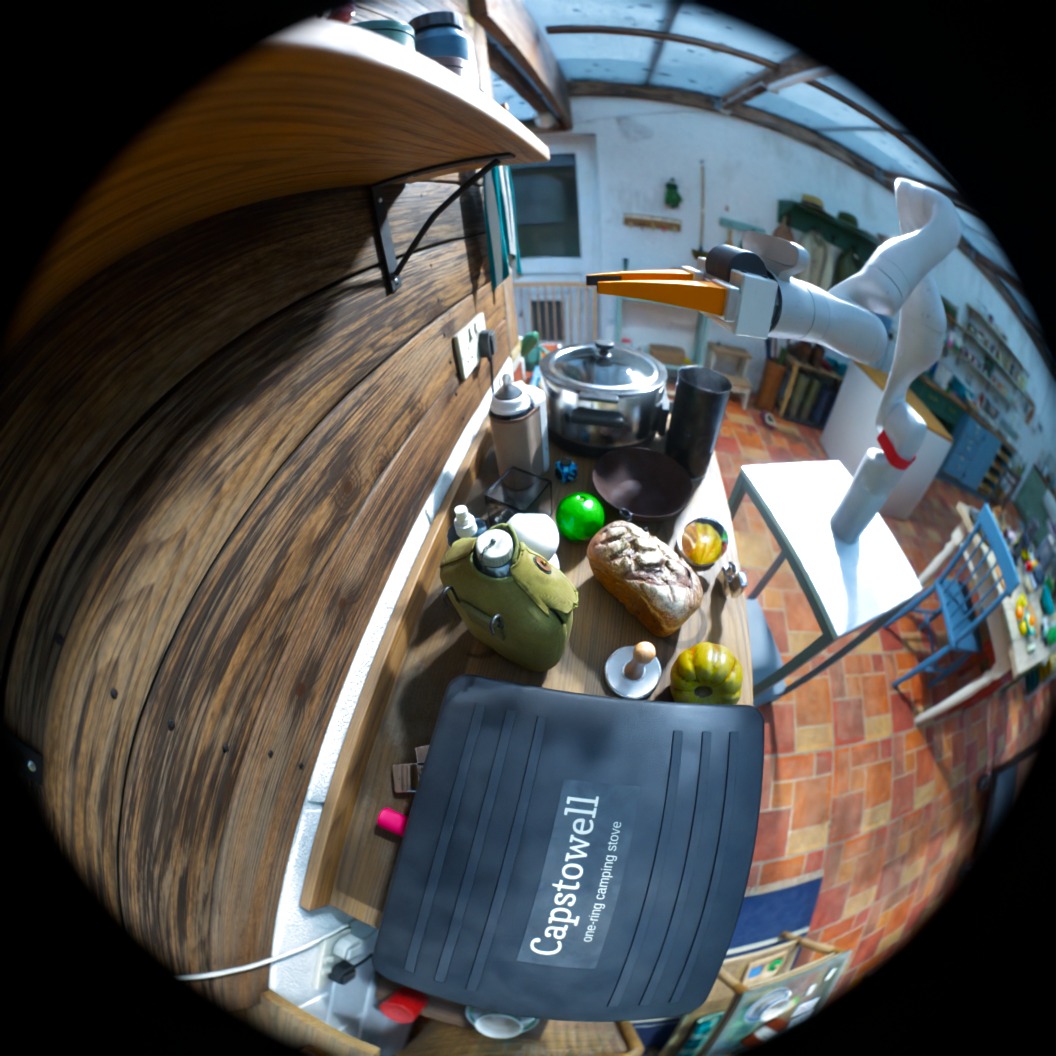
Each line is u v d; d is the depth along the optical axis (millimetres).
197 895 85
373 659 427
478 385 703
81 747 54
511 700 322
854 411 1619
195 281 121
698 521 495
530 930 171
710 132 992
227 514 208
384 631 453
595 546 474
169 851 87
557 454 732
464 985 124
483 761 285
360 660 406
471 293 591
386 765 379
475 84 146
